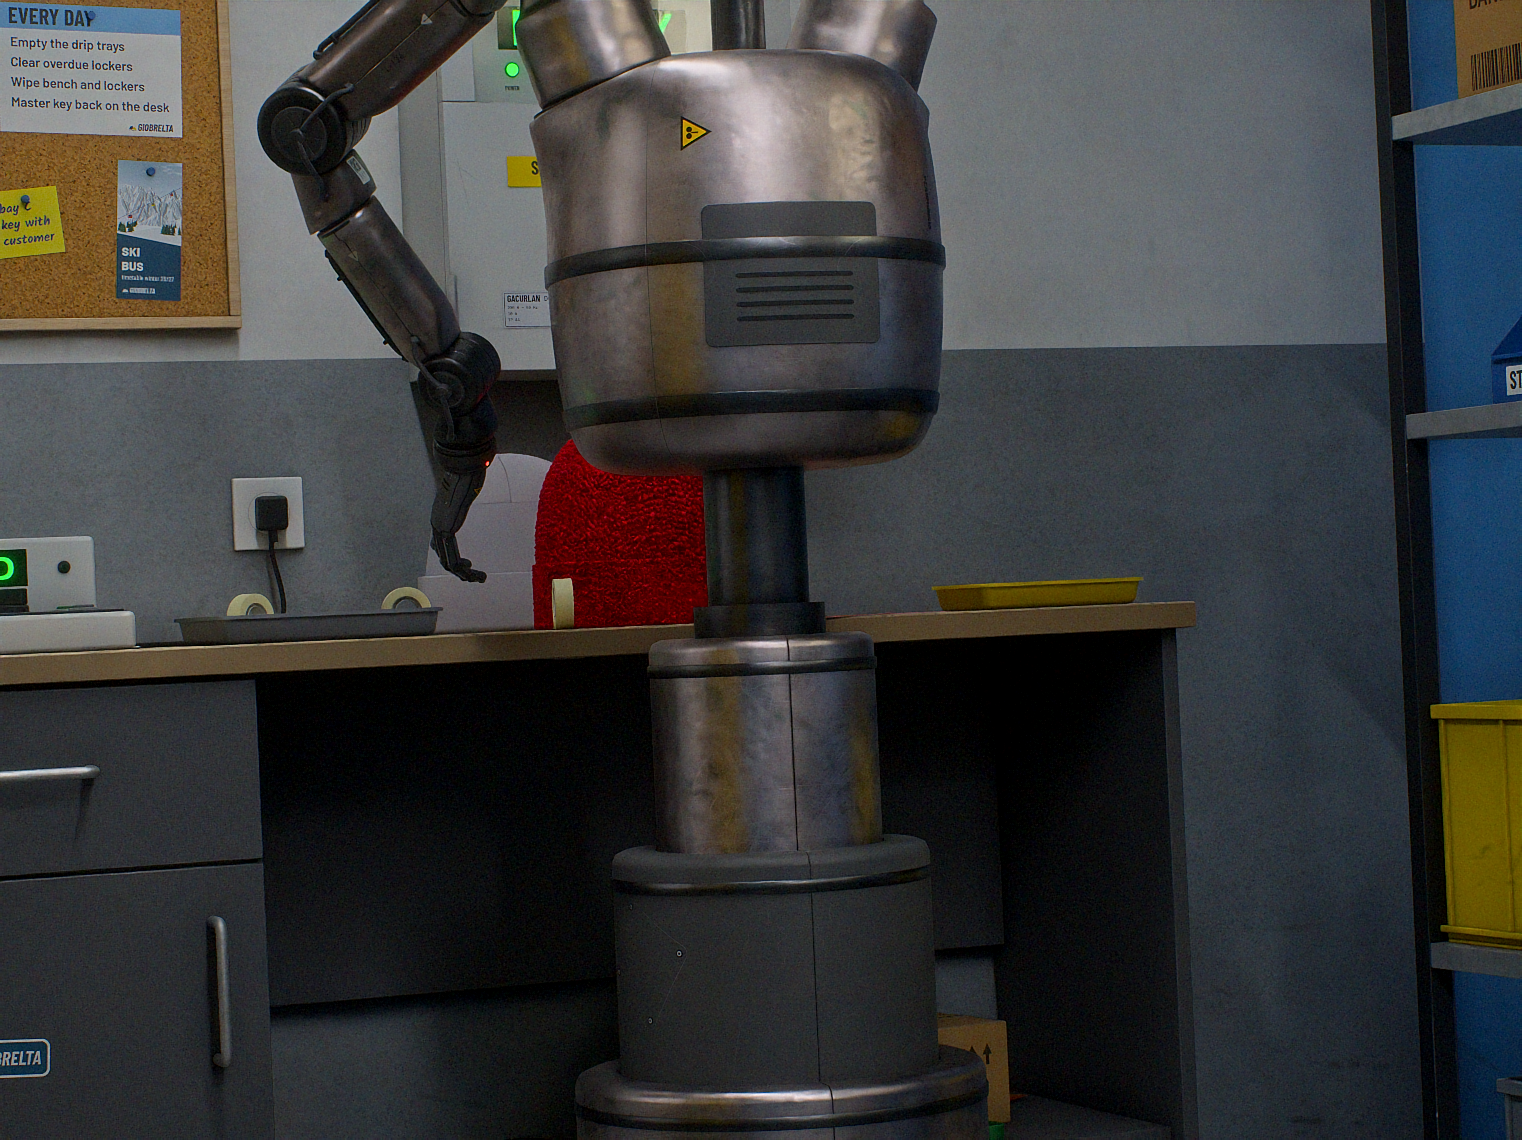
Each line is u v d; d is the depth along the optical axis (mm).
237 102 4233
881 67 3374
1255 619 4737
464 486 3746
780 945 3314
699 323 3281
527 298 4178
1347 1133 4767
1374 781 4799
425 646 3761
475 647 3782
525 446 4356
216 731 3685
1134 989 4220
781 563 3428
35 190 4119
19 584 3907
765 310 3276
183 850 3668
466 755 4268
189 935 3668
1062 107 4650
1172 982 4135
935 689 4505
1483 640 4747
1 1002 3593
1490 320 4706
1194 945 4688
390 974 4224
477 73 4256
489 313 4160
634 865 3387
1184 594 4697
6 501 4115
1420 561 4110
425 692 4251
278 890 4176
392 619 3812
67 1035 3618
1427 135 4075
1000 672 4515
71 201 4135
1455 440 4791
